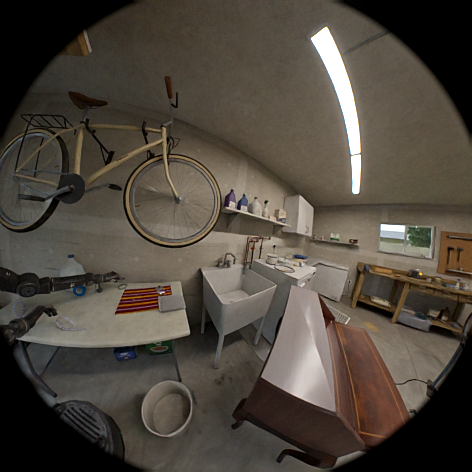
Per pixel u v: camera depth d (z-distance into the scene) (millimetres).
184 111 666
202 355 700
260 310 777
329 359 173
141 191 698
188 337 868
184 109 644
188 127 822
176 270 923
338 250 2183
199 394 360
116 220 605
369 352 207
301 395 99
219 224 1155
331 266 1864
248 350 815
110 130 437
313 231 2834
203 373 531
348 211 2033
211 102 595
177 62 252
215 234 1137
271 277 1080
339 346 308
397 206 1078
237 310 612
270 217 1411
